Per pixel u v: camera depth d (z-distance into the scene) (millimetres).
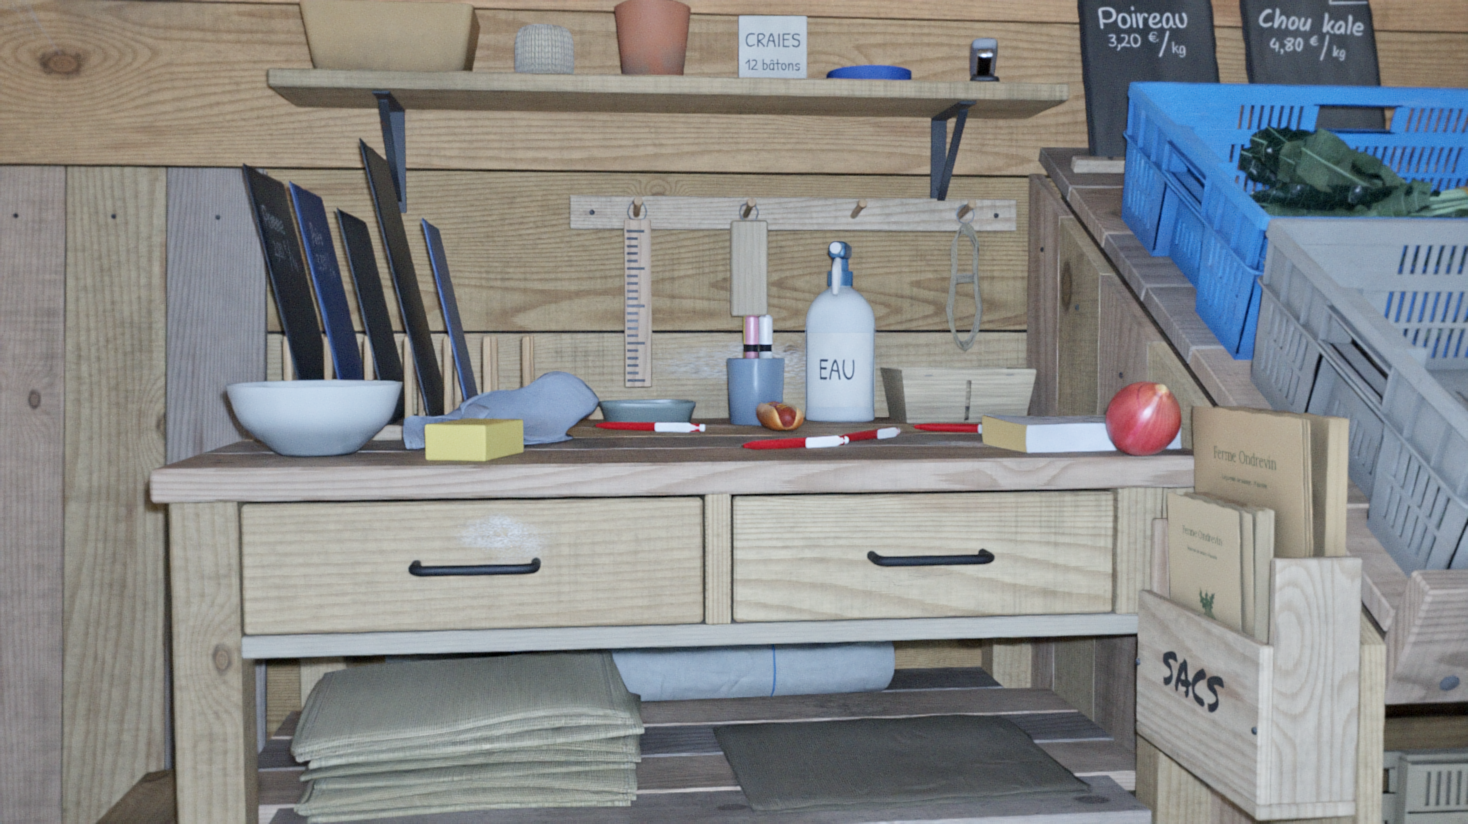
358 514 1269
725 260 1914
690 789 1453
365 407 1327
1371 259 1361
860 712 1740
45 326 1764
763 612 1318
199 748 1265
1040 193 1875
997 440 1443
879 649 1809
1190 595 1255
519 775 1377
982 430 1478
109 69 1804
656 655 1766
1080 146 1960
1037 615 1356
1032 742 1575
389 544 1274
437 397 1664
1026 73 1944
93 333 1770
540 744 1381
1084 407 1718
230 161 1829
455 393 1725
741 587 1314
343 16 1681
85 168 1778
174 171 1791
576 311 1895
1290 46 1950
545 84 1699
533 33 1743
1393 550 1165
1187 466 1336
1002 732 1613
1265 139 1625
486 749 1378
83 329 1769
